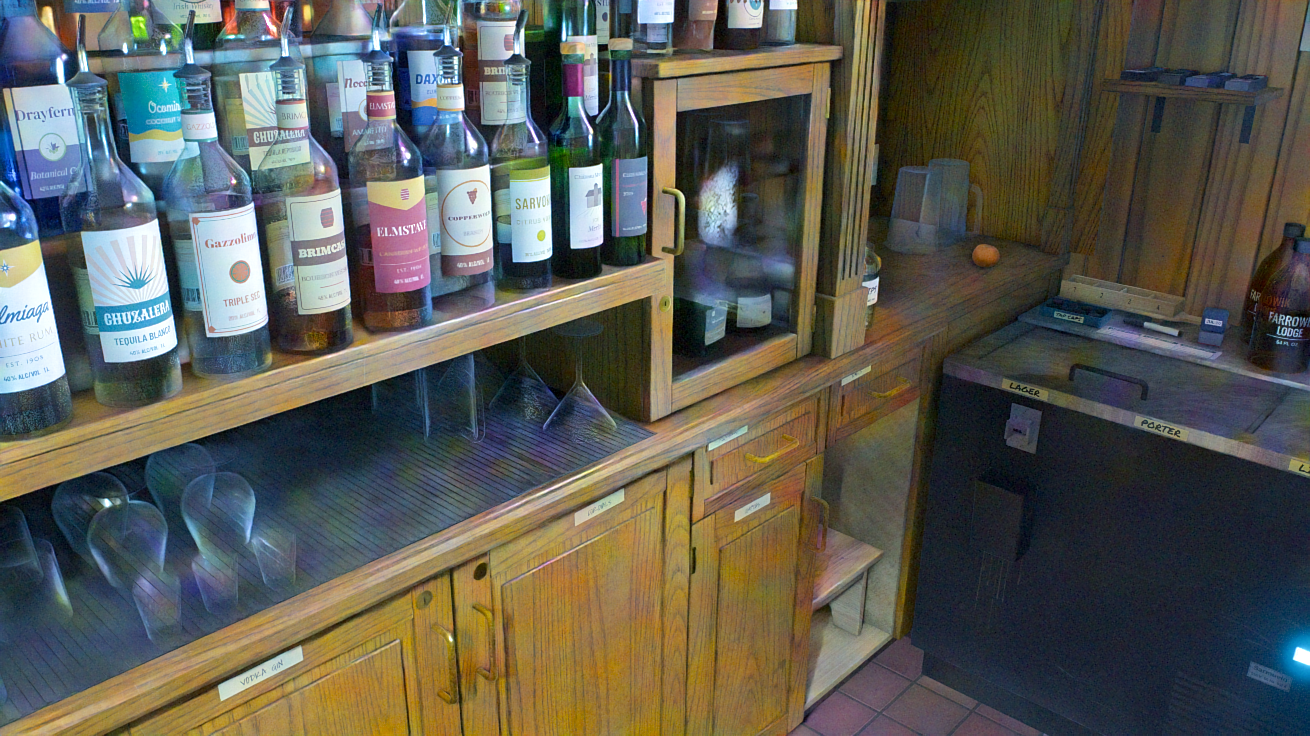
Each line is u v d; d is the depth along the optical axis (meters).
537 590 1.553
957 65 2.797
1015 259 2.652
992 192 2.824
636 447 1.622
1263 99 2.202
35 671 1.096
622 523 1.666
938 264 2.600
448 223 1.278
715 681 1.999
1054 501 2.215
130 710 1.084
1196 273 2.541
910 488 2.450
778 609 2.104
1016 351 2.362
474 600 1.458
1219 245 2.489
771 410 1.841
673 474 1.724
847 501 2.574
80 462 1.005
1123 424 2.066
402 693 1.405
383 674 1.372
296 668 1.263
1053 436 2.178
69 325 1.054
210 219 1.046
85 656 1.122
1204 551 2.022
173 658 1.125
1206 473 1.981
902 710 2.505
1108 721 2.260
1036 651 2.339
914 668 2.654
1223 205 2.459
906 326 2.166
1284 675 1.976
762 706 2.160
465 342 1.323
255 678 1.222
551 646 1.610
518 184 1.342
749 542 1.957
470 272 1.305
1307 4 2.238
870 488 2.516
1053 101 2.648
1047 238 2.691
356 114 1.245
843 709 2.507
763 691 2.147
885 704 2.525
